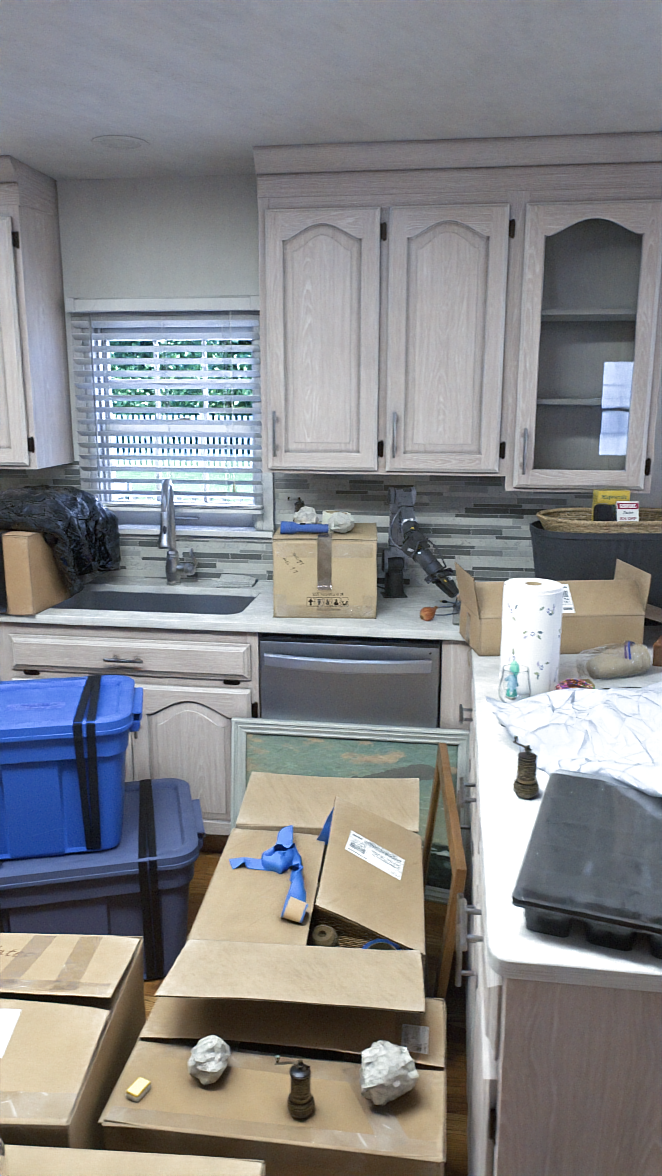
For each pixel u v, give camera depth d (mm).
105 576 3565
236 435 3323
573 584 2566
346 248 2843
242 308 3187
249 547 3453
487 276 2806
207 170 3105
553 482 2910
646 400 2813
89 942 1817
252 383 3247
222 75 2166
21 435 3134
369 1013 1712
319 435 2986
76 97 2332
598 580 2581
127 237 3264
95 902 2364
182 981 1656
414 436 2942
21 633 3009
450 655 2812
